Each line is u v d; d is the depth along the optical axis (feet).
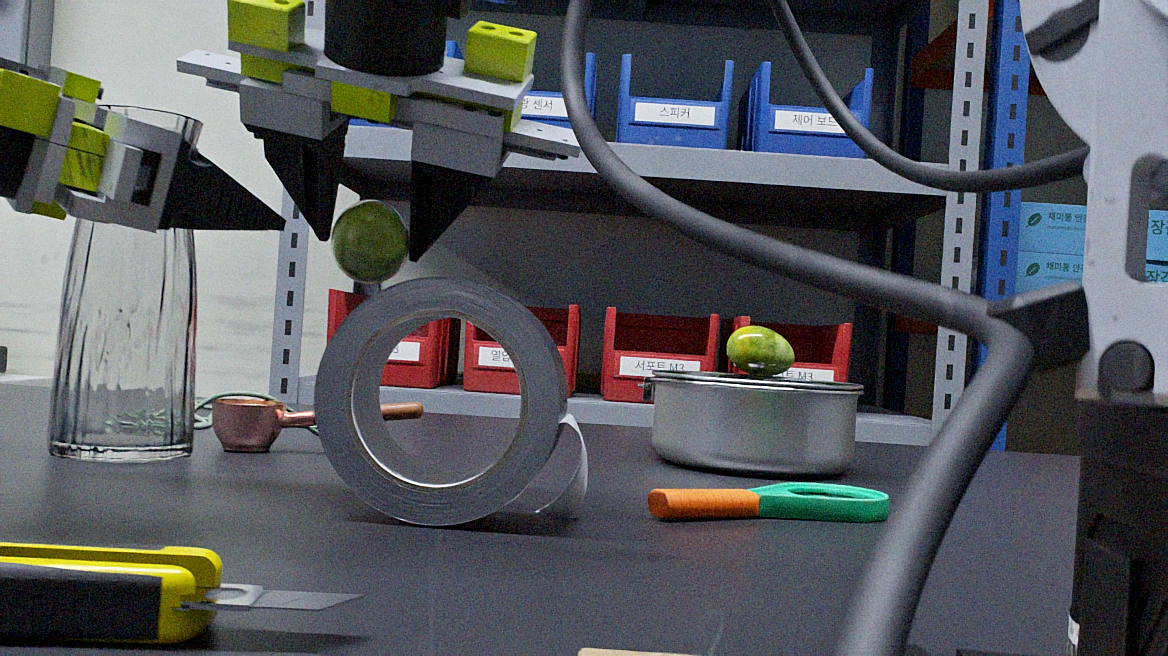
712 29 5.893
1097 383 0.496
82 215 1.262
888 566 0.369
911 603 0.360
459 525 1.541
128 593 0.884
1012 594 1.327
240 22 1.568
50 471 1.780
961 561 1.524
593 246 5.890
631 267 5.886
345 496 1.728
